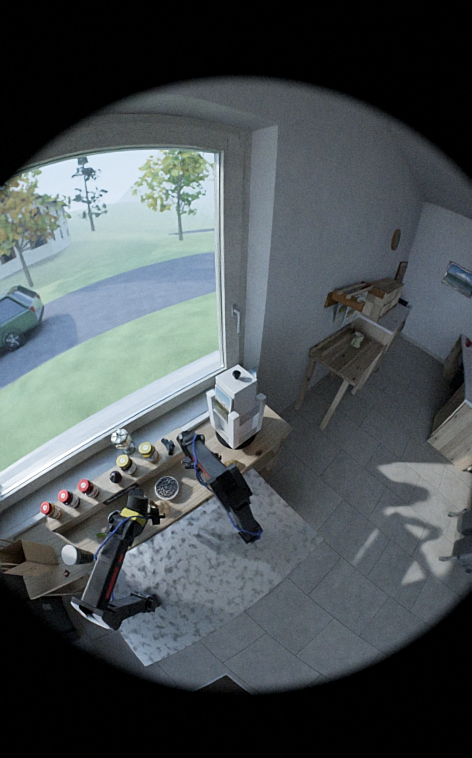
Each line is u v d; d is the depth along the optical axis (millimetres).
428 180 1071
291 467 1740
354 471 1684
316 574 1095
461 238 1700
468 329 2306
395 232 1598
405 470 1635
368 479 1616
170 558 625
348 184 786
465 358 1849
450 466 1580
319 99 331
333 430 2010
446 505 1289
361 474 1657
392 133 583
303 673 519
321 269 1122
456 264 1998
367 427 2026
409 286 2927
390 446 1844
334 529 1334
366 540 1233
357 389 2321
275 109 336
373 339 1980
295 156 527
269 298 978
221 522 747
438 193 1256
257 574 598
